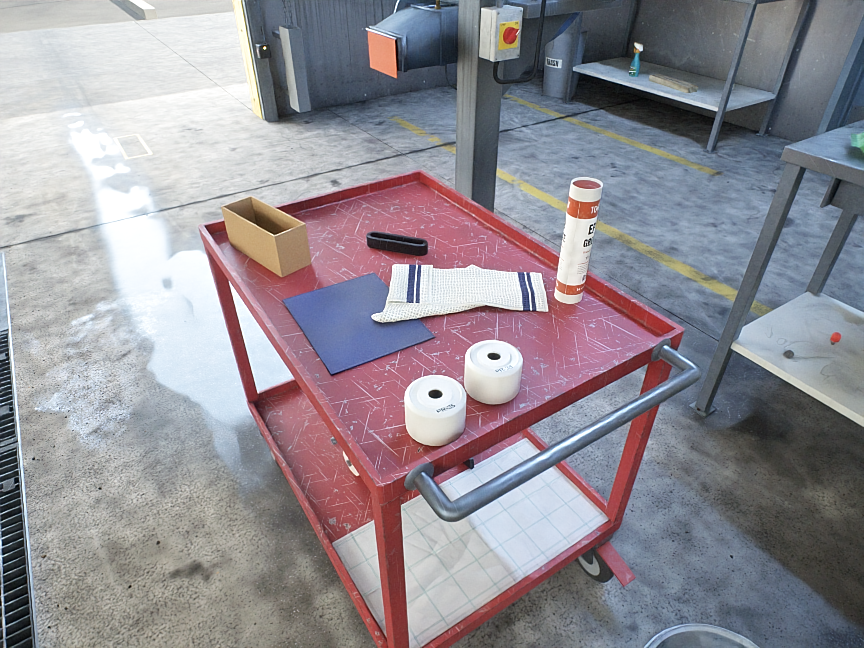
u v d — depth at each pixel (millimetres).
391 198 1474
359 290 1124
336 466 1455
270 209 1226
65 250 2757
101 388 1980
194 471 1692
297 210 1405
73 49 6421
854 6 3392
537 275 1156
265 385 1989
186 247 2776
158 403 1921
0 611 1375
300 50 3894
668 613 1352
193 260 2677
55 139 4027
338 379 922
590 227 996
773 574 1429
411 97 4834
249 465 1709
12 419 1874
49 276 2568
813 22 3594
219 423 1846
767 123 3974
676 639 1089
